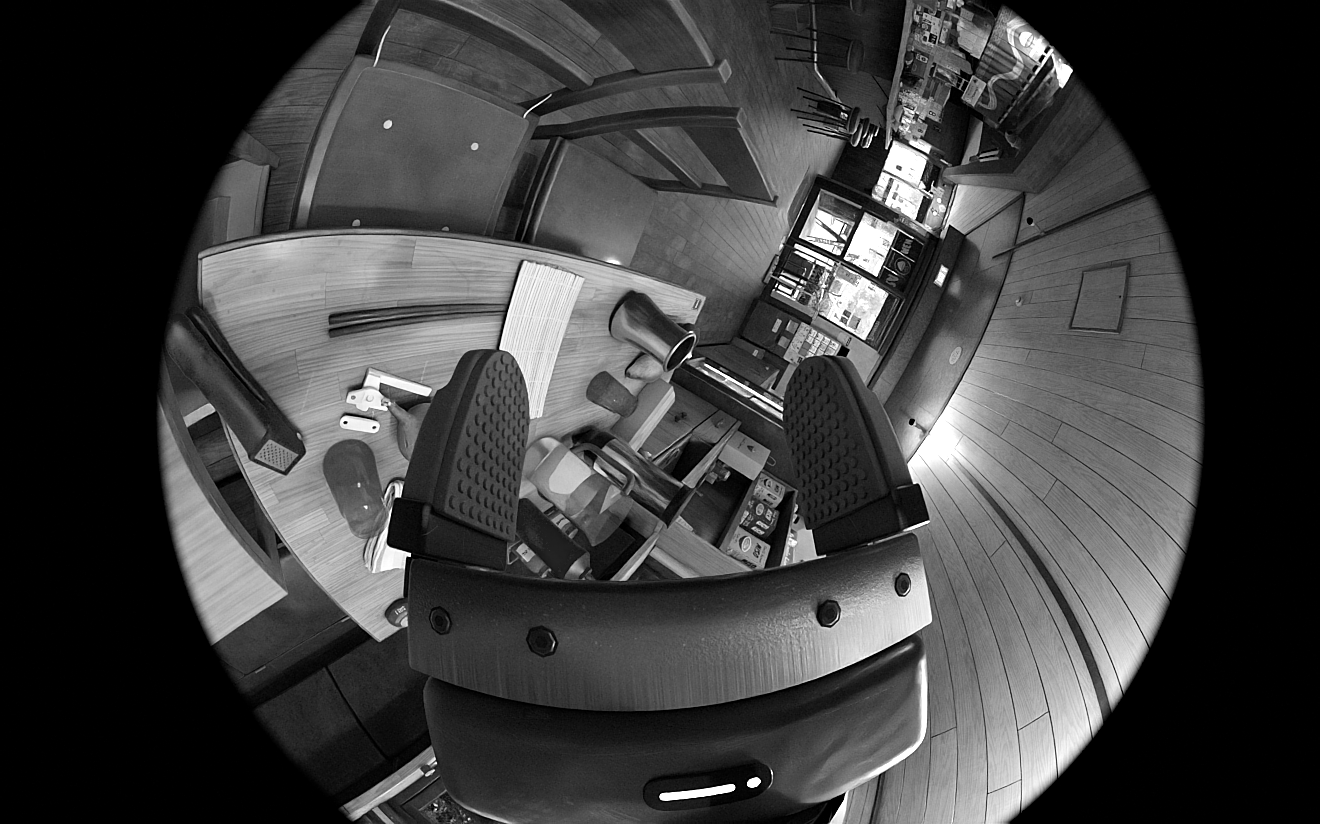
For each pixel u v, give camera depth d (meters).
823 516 0.078
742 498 1.774
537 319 0.360
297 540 0.116
